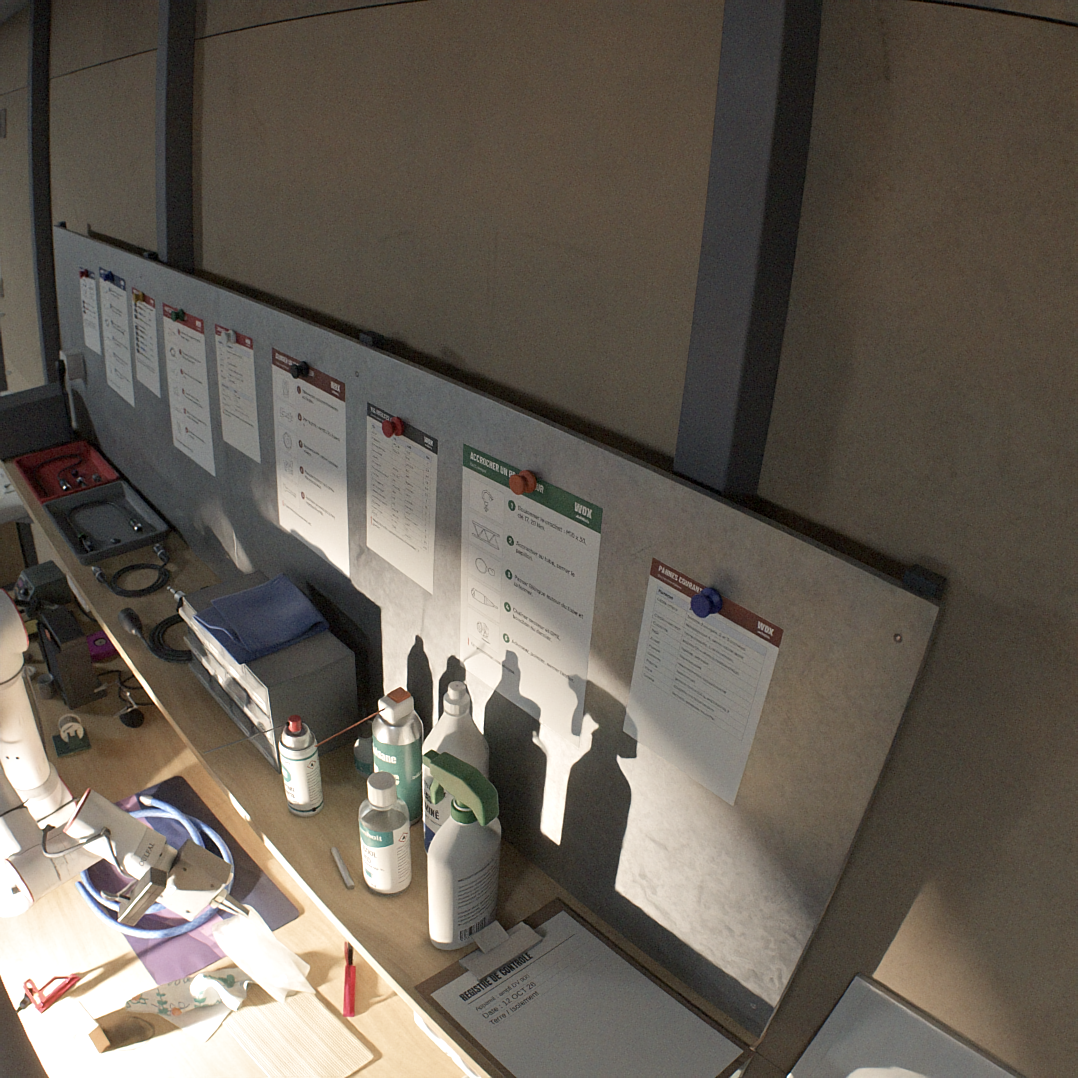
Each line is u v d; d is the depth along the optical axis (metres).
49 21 2.138
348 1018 1.387
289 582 1.374
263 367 1.316
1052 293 0.566
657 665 0.867
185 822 1.724
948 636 0.718
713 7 0.690
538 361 1.003
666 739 0.887
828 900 0.787
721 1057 0.885
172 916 1.530
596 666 0.936
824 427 0.757
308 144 1.227
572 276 0.925
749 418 0.770
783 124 0.641
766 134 0.640
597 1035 0.912
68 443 2.233
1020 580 0.653
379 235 1.158
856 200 0.663
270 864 1.687
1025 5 0.493
